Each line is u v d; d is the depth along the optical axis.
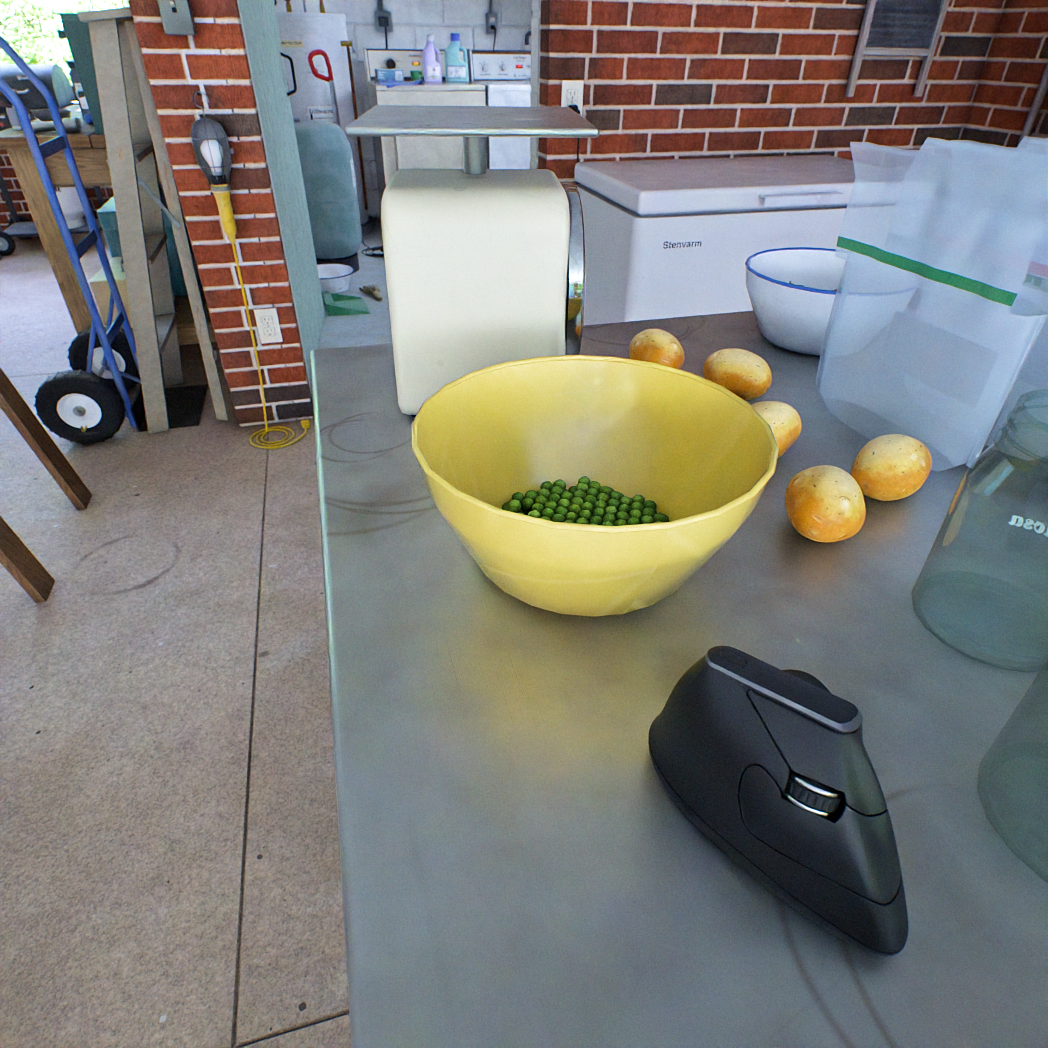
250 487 2.139
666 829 0.282
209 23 1.823
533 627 0.377
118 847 1.191
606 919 0.253
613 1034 0.223
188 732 1.388
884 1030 0.225
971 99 2.536
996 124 2.461
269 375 2.392
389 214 0.494
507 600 0.395
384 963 0.240
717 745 0.252
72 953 1.053
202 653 1.565
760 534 0.451
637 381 0.459
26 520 1.980
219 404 2.448
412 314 0.527
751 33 2.201
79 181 2.233
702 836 0.279
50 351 3.023
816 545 0.442
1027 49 2.318
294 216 2.714
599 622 0.381
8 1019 0.982
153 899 1.120
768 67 2.274
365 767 0.304
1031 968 0.241
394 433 0.559
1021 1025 0.227
